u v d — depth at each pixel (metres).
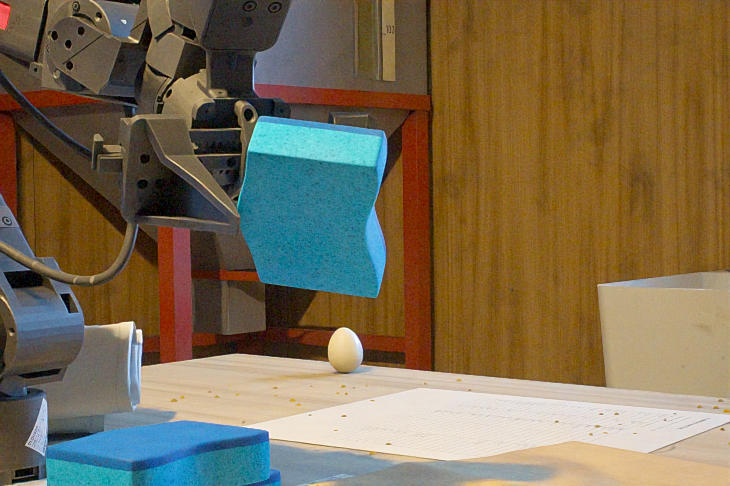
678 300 2.573
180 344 2.972
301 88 3.243
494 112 3.560
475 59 3.592
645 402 1.345
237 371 1.627
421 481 0.948
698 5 3.176
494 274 3.580
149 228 3.438
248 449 0.716
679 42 3.211
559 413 1.281
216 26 0.757
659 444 1.119
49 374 0.970
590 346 3.401
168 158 0.716
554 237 3.456
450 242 3.669
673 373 2.595
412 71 3.571
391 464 1.060
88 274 3.682
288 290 4.063
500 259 3.566
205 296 3.454
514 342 3.548
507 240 3.549
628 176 3.313
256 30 0.769
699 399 1.358
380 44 3.457
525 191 3.507
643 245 3.294
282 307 4.082
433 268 3.709
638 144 3.292
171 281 2.960
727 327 2.514
